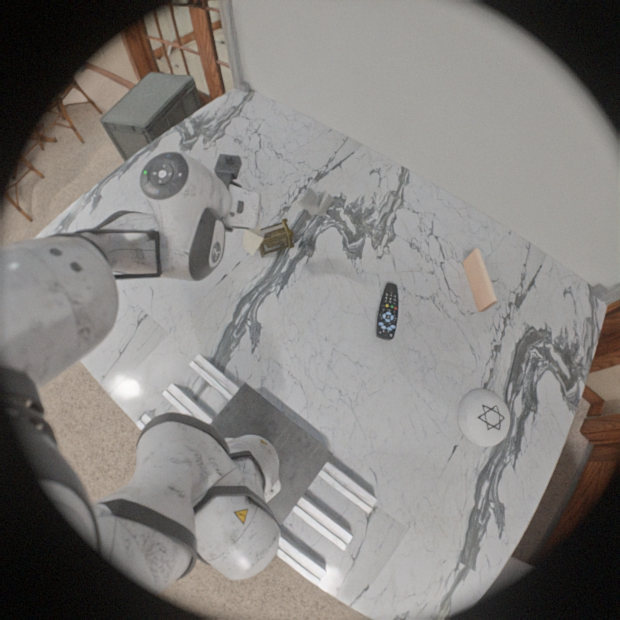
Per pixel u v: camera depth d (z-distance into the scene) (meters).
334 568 0.651
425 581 0.641
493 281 0.987
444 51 0.757
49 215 1.857
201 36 1.554
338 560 0.659
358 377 0.841
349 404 0.811
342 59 0.967
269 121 1.256
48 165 2.058
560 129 0.718
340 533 0.652
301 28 0.952
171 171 0.354
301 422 0.787
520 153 0.848
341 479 0.701
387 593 0.628
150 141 1.746
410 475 0.745
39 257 0.178
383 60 0.887
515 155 0.864
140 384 0.802
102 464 1.295
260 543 0.339
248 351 0.856
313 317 0.906
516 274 1.004
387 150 1.167
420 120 0.980
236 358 0.846
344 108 1.132
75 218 1.016
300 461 0.708
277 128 1.238
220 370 0.830
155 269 0.408
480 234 1.063
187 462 0.338
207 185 0.398
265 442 0.706
